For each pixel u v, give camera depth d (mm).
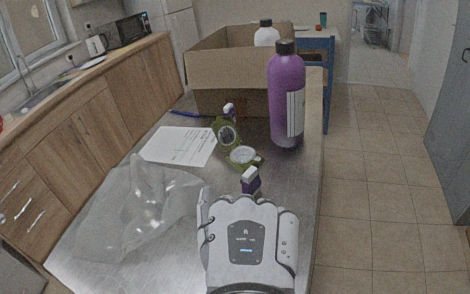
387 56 3462
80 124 1367
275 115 477
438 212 1169
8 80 1159
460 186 1054
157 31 2210
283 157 499
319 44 1460
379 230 1182
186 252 348
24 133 955
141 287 301
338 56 2499
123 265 331
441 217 1135
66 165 1276
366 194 1400
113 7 1976
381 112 2118
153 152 568
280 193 423
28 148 989
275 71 413
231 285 107
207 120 656
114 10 2001
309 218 373
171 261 336
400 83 2604
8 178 857
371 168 1568
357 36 4631
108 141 1643
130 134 1887
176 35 2253
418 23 2388
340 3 2094
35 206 1037
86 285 297
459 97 1109
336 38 1816
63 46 1671
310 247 331
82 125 1385
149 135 636
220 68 551
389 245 1095
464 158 1044
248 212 184
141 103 1975
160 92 2225
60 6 1454
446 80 1271
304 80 432
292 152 508
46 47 1478
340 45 2405
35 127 1027
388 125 1940
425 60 1981
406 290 874
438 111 1415
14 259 814
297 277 297
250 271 136
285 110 456
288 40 398
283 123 478
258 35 617
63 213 1248
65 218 1262
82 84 1336
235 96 609
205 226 195
